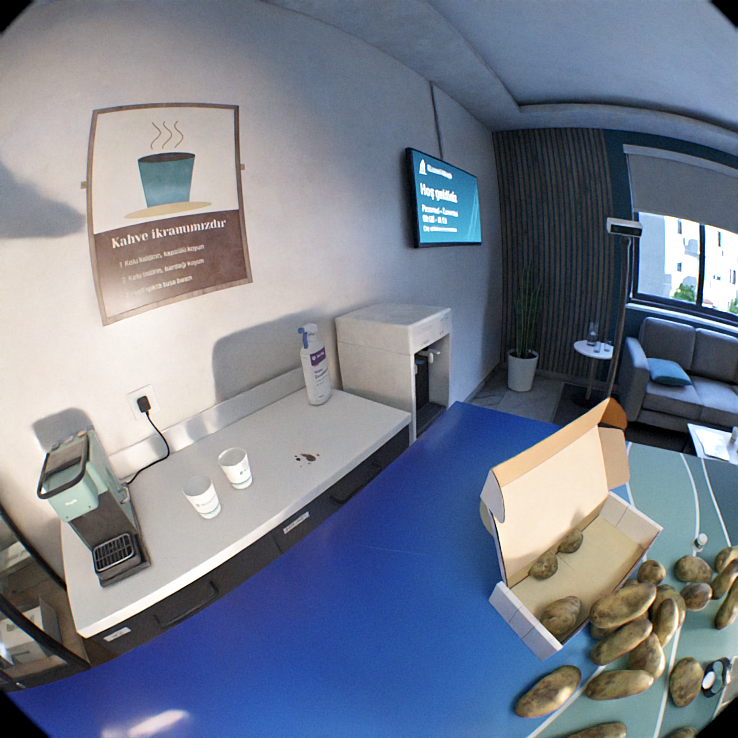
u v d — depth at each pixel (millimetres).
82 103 307
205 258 778
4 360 341
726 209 1036
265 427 893
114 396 628
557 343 2737
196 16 392
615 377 2399
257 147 802
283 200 939
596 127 1634
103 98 352
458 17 792
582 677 173
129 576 358
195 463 726
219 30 490
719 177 952
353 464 735
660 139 1248
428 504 593
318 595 406
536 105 1741
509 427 811
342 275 1227
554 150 2031
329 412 955
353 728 177
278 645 309
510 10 632
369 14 722
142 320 669
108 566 327
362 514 584
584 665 192
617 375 2379
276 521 565
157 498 584
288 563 470
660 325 1757
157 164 576
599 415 444
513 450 715
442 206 1637
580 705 128
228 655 276
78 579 296
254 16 541
